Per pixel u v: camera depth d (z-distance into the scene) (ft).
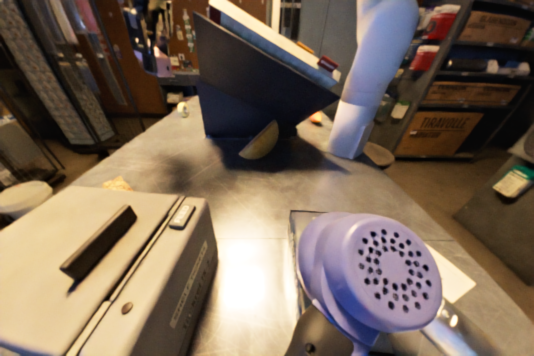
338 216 0.511
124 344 0.308
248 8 8.876
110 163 1.445
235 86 1.519
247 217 1.012
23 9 5.064
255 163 1.498
